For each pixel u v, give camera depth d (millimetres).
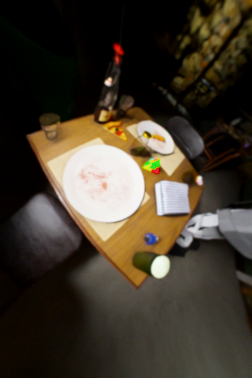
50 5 803
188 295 1151
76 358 739
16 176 956
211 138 2084
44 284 764
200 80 2624
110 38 3110
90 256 974
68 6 903
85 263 931
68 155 457
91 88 1934
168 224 514
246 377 1122
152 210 509
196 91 3043
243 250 197
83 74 2033
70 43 824
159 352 904
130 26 2770
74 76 788
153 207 517
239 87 2574
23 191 940
